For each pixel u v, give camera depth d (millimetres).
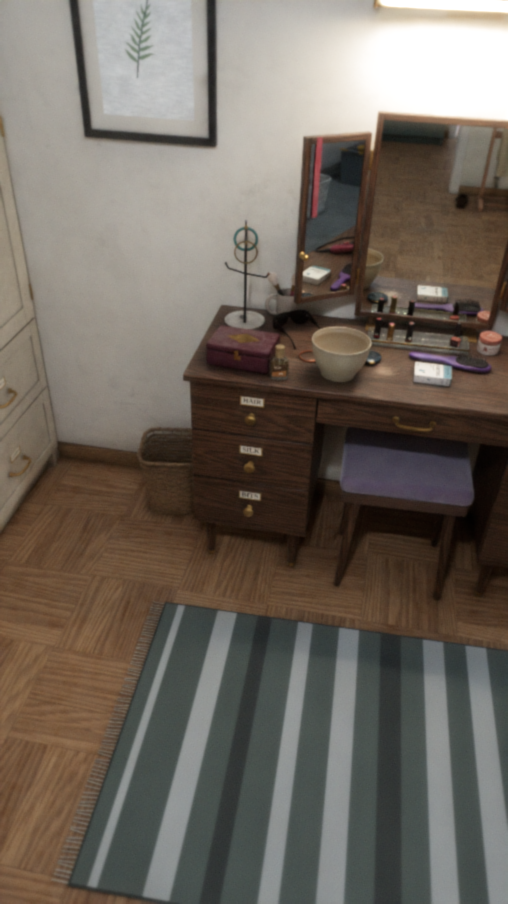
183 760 1850
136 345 2516
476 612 2284
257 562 2437
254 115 1992
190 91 1973
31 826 1712
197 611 2250
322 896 1600
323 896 1600
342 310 2287
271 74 1923
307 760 1859
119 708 1970
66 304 2472
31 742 1886
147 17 1886
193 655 2115
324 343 2005
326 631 2199
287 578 2381
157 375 2574
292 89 1934
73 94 2052
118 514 2614
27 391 2484
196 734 1910
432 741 1912
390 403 1900
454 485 2061
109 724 1934
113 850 1668
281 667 2089
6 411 2357
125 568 2398
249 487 2196
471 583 2384
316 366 2026
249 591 2330
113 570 2390
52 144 2150
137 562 2422
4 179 2141
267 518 2258
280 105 1964
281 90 1941
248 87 1953
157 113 2024
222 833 1705
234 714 1961
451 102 1879
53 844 1681
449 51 1813
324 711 1976
